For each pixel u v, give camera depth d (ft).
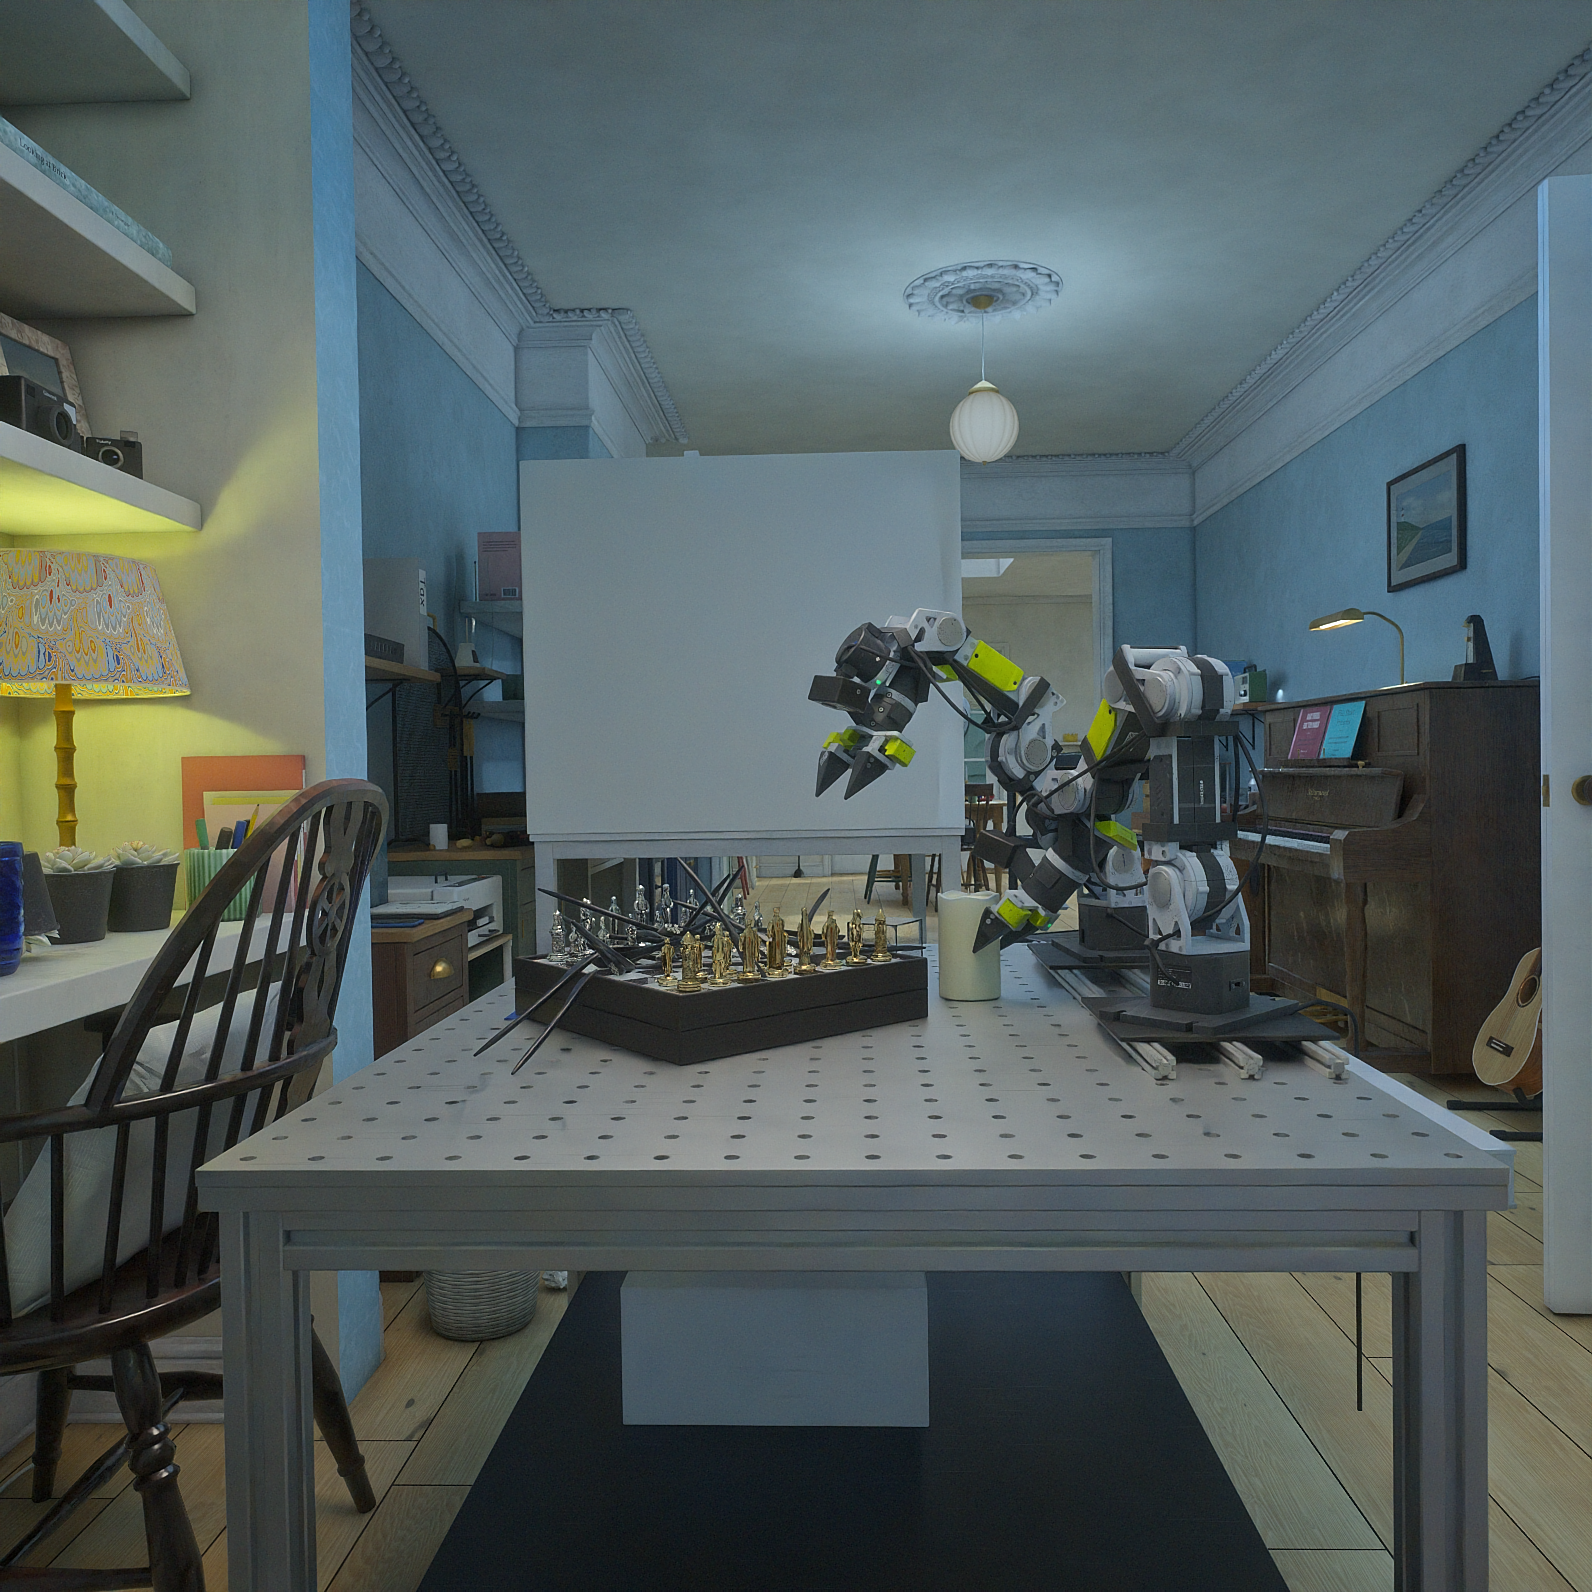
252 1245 3.038
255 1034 4.461
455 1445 6.127
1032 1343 5.437
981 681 5.280
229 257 6.338
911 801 10.333
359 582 6.861
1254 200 13.123
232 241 6.336
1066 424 21.577
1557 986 7.295
